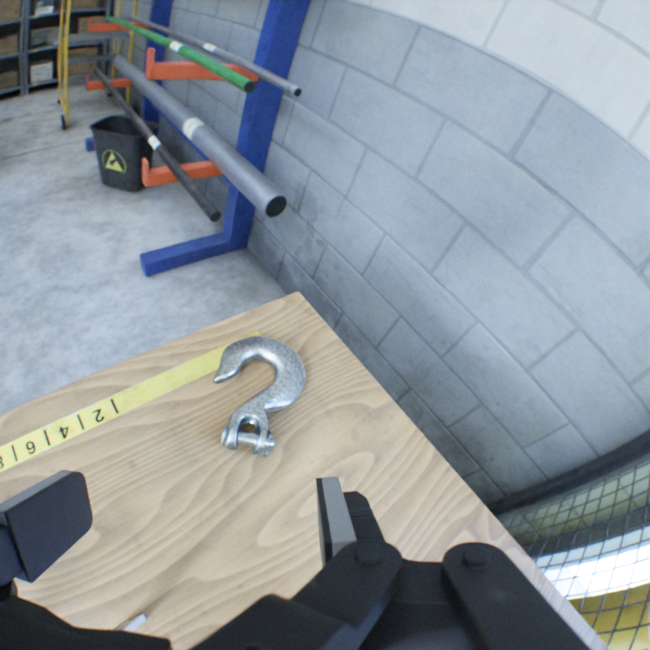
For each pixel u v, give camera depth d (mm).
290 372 306
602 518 750
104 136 1457
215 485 238
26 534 57
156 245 1544
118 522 194
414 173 902
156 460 234
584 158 562
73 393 239
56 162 1729
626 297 591
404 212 979
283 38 946
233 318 346
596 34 410
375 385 349
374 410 328
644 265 539
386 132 912
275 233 1509
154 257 1386
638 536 576
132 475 220
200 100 1599
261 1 1019
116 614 153
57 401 230
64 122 1952
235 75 754
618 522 677
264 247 1616
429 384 1144
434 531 263
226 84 1381
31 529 60
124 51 2304
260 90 1072
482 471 1082
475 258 862
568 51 477
